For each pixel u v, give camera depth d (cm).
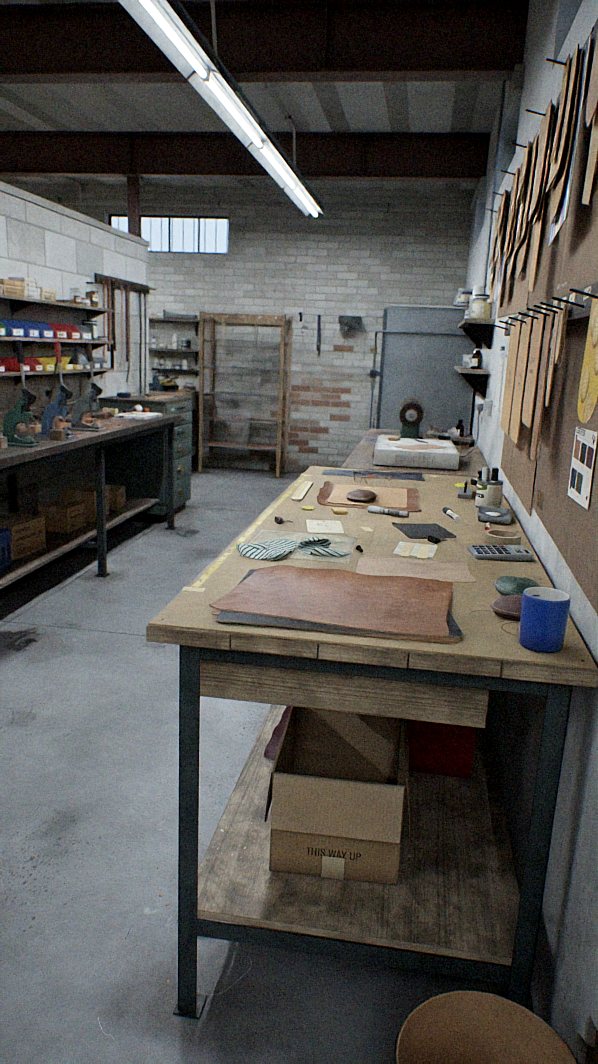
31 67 397.9
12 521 409.4
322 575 164.9
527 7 356.8
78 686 308.5
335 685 144.2
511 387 249.3
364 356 824.6
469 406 505.0
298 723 197.5
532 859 139.2
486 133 570.6
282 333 787.0
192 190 812.3
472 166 583.5
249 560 179.1
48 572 456.1
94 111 561.0
